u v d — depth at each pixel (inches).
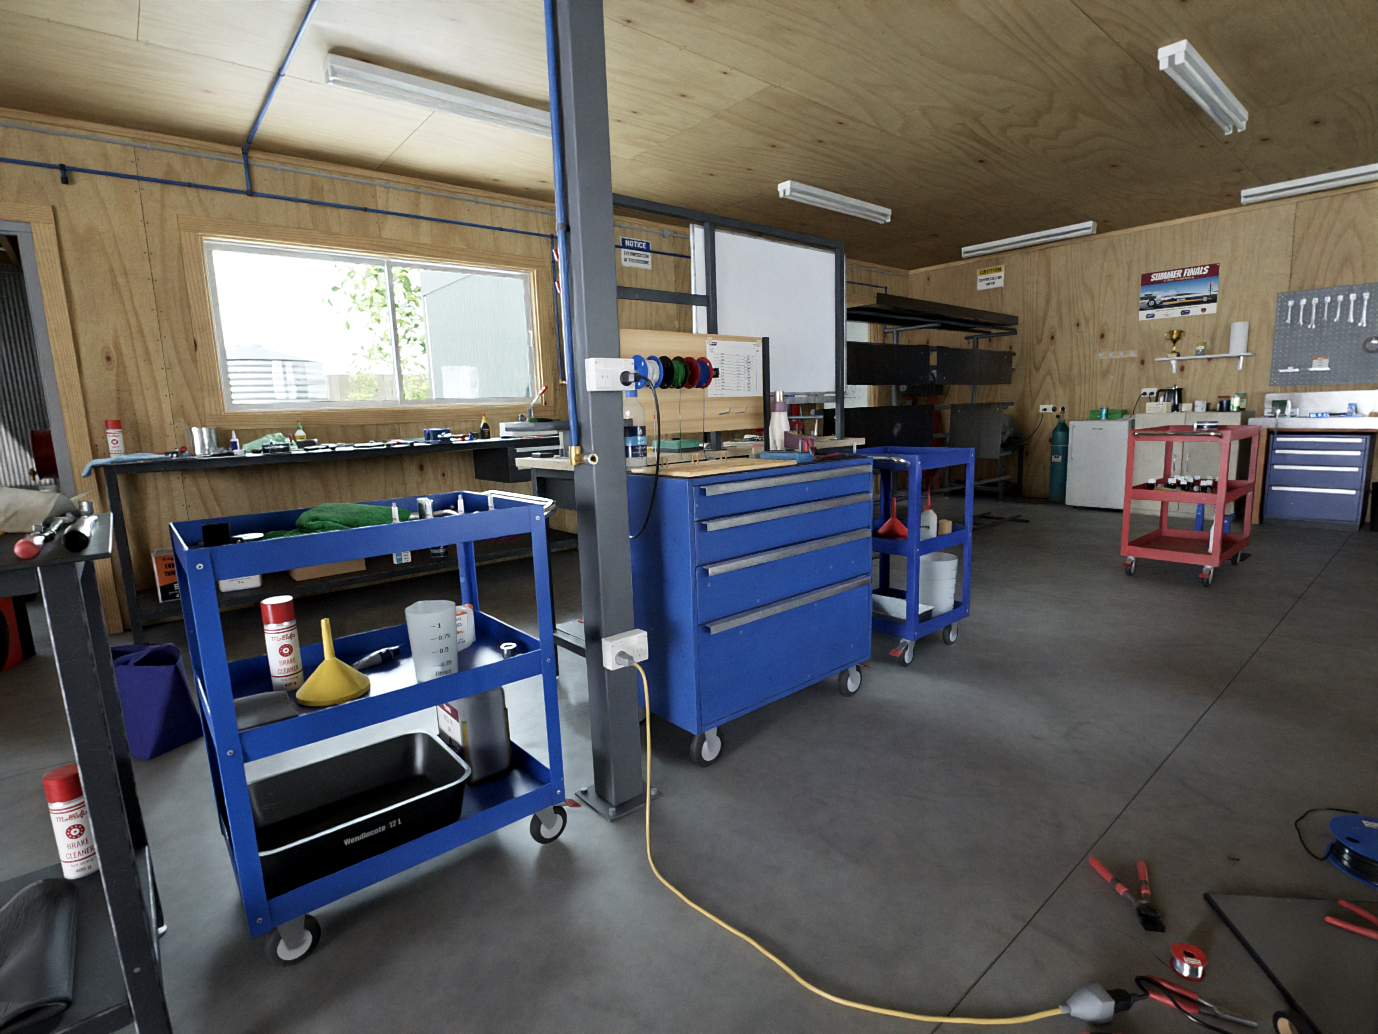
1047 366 273.75
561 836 67.61
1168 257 237.55
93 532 42.56
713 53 115.47
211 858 65.55
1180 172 184.24
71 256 130.20
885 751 81.91
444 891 60.13
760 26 107.60
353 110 130.99
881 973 49.68
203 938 55.10
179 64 110.71
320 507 57.04
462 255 179.44
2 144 122.17
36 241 126.17
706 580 73.90
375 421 169.64
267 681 62.22
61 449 132.24
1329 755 76.29
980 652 112.89
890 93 132.69
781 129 148.63
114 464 117.50
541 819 65.12
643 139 151.49
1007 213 221.62
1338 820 60.56
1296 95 136.74
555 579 174.20
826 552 87.16
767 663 81.88
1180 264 235.16
